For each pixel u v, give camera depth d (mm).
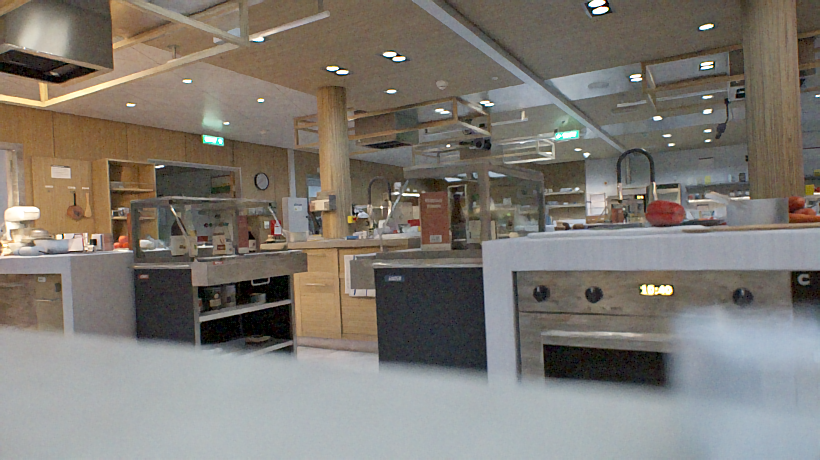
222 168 8386
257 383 216
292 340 2850
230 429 166
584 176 12782
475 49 4438
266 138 8577
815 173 10386
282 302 2796
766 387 1109
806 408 1092
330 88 5314
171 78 5183
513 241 1366
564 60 4857
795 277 1095
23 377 246
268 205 2923
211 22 3628
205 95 5851
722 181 11115
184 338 2347
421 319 1707
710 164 11452
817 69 6001
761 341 1111
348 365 239
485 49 4241
